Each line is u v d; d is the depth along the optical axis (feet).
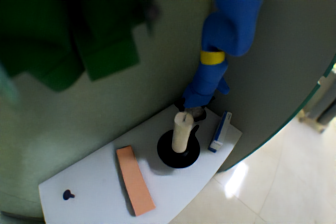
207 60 0.768
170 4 0.820
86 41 0.440
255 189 2.260
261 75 1.080
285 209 1.667
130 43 0.503
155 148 1.217
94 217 0.665
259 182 2.377
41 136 0.641
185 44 1.233
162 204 0.811
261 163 2.774
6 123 0.395
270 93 1.075
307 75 0.687
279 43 0.787
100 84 0.836
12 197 0.477
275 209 1.754
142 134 1.346
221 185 2.459
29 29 0.177
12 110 0.413
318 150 2.671
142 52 0.940
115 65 0.521
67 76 0.481
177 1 0.839
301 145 3.000
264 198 2.038
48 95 0.580
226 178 2.581
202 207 2.107
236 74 1.325
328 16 0.319
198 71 0.930
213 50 0.778
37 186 0.732
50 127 0.677
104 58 0.496
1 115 0.355
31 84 0.466
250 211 1.880
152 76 1.180
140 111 1.352
